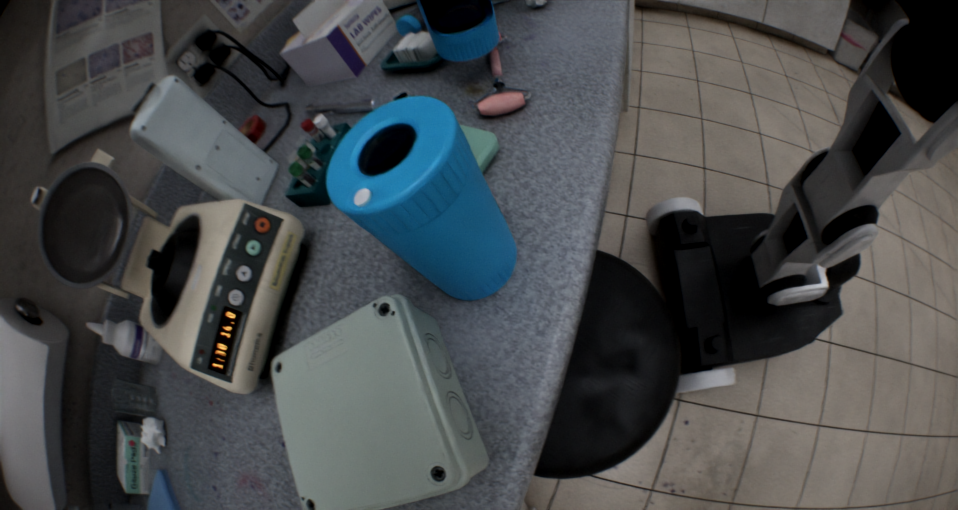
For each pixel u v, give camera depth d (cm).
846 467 58.0
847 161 30.8
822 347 77.2
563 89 26.8
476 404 20.2
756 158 106.2
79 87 15.6
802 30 99.0
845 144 30.0
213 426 26.5
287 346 26.3
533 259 22.3
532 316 21.1
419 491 14.0
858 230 31.9
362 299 25.3
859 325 72.2
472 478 18.7
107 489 24.5
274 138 39.2
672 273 87.9
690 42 136.3
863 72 18.7
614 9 29.7
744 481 74.1
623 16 29.2
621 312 47.0
